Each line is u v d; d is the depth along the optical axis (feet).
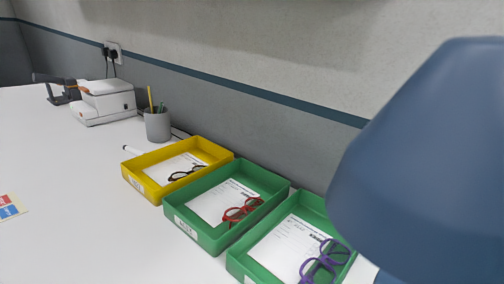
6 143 2.577
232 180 2.218
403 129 0.469
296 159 2.160
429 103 0.444
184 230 1.661
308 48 1.800
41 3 5.303
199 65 2.626
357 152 0.555
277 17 1.887
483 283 0.428
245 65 2.224
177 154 2.551
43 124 3.012
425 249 0.439
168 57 2.945
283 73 1.996
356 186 0.525
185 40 2.656
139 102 3.762
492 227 0.402
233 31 2.200
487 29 1.209
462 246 0.417
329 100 1.812
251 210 1.837
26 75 7.484
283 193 1.968
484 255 0.413
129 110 3.311
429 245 0.435
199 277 1.414
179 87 2.976
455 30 1.277
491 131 0.399
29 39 6.827
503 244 0.406
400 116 0.482
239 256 1.533
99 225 1.701
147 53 3.218
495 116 0.397
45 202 1.866
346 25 1.592
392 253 0.471
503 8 1.162
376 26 1.488
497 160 0.398
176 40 2.755
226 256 1.399
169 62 2.961
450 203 0.415
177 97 3.064
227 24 2.221
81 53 4.714
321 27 1.697
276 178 2.104
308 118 1.967
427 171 0.432
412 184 0.443
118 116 3.216
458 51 0.429
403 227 0.452
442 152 0.422
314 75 1.831
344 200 0.557
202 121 2.875
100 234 1.636
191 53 2.654
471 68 0.412
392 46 1.465
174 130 3.085
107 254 1.509
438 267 0.436
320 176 2.051
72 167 2.274
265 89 2.158
